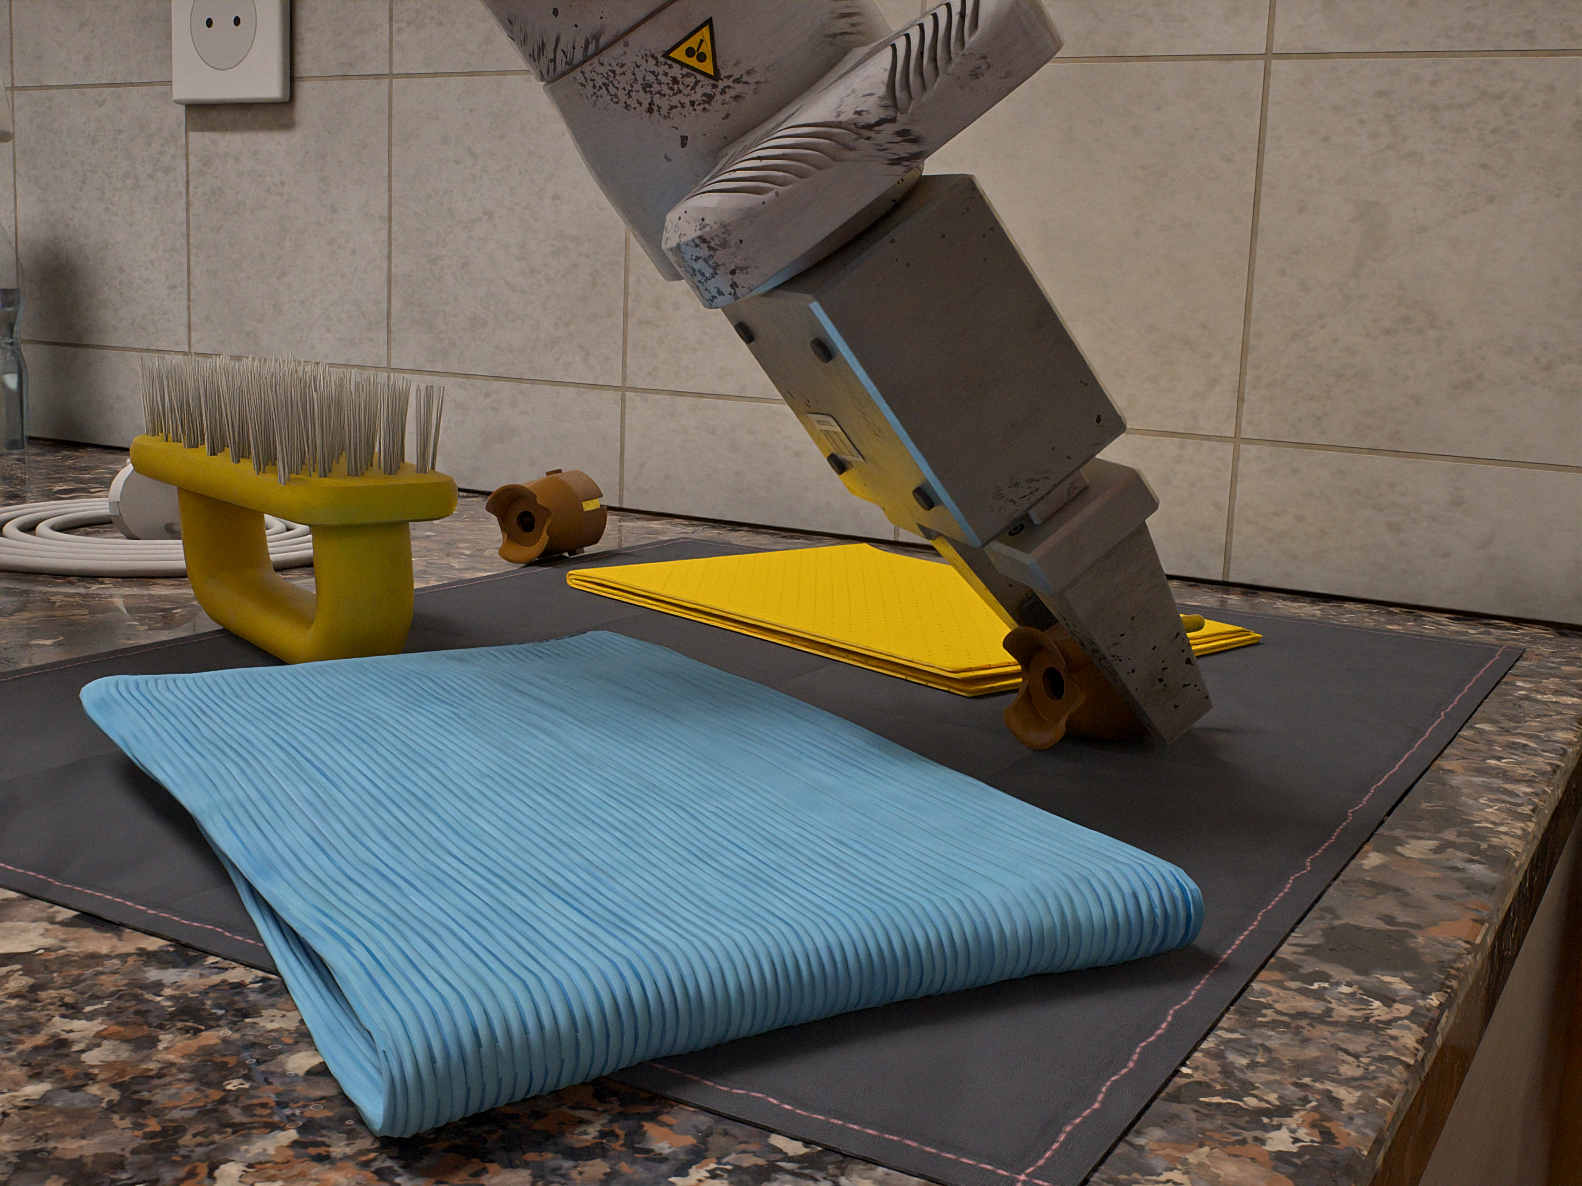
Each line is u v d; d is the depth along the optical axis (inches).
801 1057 10.60
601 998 9.87
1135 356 28.52
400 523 18.64
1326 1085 10.57
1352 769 17.57
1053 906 11.62
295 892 10.94
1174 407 28.31
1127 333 28.53
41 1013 10.80
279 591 20.62
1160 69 27.68
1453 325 26.04
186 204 38.64
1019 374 15.39
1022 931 11.46
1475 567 26.35
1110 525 15.65
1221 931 12.98
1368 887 14.17
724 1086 10.18
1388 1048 11.13
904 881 11.72
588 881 11.45
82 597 23.65
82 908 12.44
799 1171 9.32
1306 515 27.50
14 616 22.27
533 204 34.01
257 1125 9.54
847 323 14.80
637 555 28.71
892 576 26.09
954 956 11.24
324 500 17.68
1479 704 20.79
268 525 29.62
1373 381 26.72
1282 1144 9.81
